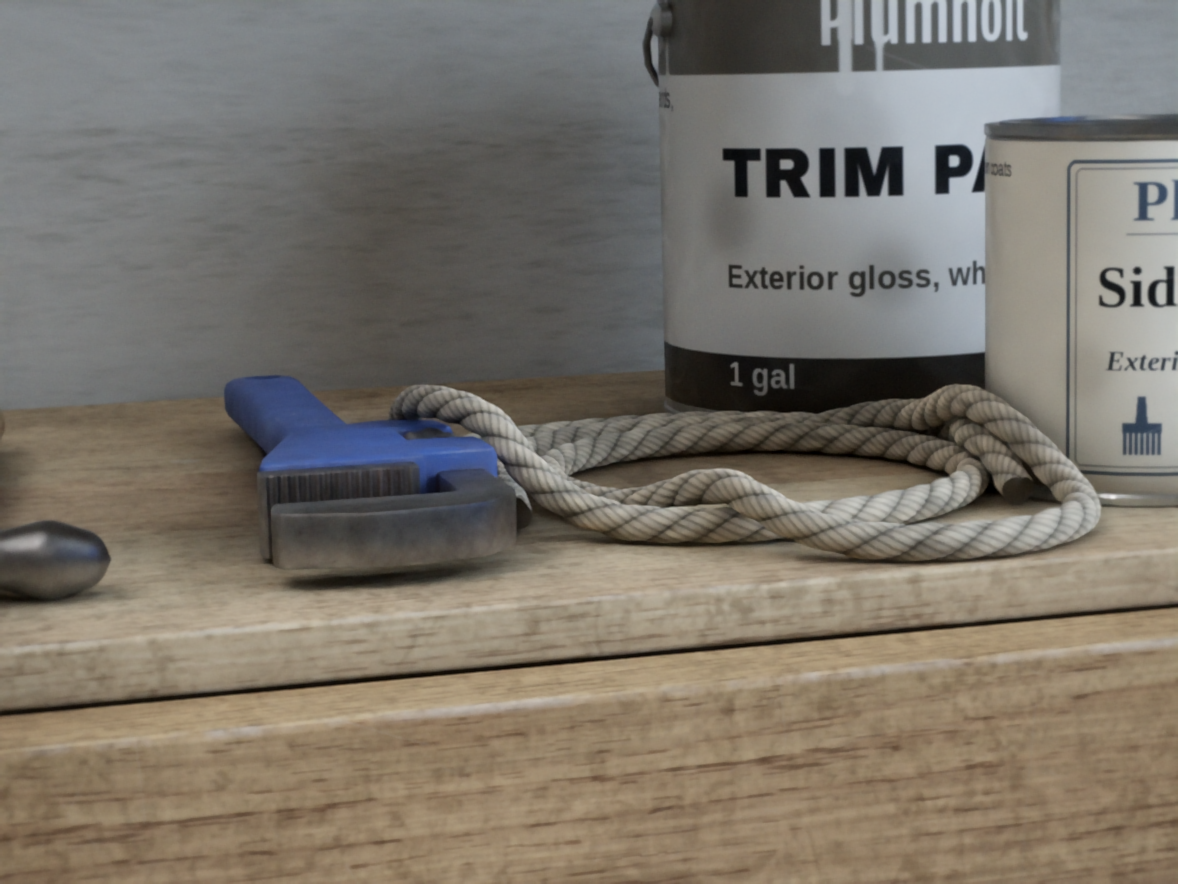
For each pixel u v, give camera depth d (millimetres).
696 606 720
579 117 1206
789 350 991
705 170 1005
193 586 739
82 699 676
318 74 1170
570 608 709
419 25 1179
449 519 730
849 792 699
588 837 680
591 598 711
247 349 1179
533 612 707
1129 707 719
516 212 1205
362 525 723
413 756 663
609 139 1212
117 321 1161
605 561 760
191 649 682
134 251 1158
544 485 793
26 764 636
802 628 729
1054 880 720
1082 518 766
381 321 1194
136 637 678
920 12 965
